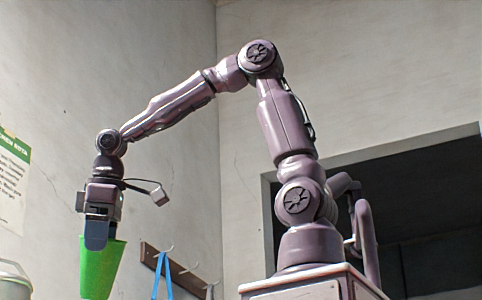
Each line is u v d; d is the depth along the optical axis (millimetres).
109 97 3073
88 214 1391
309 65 3974
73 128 2788
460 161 6149
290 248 1234
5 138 2424
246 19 4265
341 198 6614
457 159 6119
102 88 3039
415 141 3624
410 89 3690
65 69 2829
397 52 3803
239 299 3582
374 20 3934
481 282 7033
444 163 6166
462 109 3543
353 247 1765
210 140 3890
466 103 3548
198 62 3980
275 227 7057
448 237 7318
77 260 2625
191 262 3392
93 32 3075
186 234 3410
